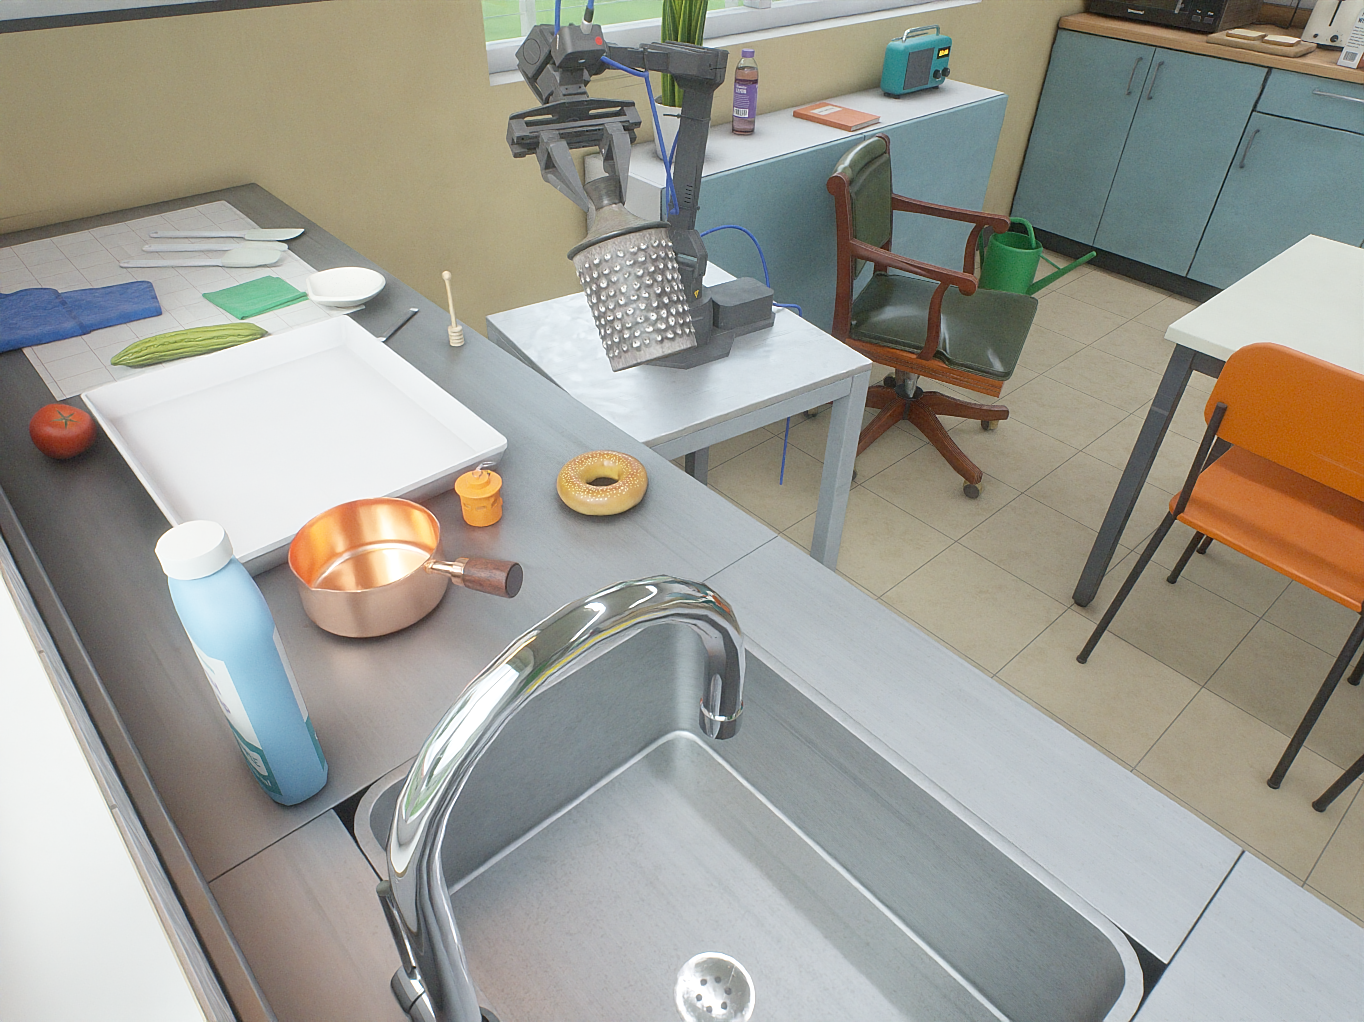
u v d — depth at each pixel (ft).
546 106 3.176
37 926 1.399
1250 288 6.215
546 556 3.093
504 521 3.235
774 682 2.741
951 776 2.438
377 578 2.972
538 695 2.622
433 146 6.642
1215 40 10.336
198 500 3.258
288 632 2.783
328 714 2.542
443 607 2.886
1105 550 6.821
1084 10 11.807
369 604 2.665
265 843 2.228
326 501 3.275
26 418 3.664
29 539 3.086
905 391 8.684
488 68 6.950
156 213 5.427
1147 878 2.221
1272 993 2.012
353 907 2.107
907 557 7.640
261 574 2.983
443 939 1.354
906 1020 2.533
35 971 1.346
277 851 2.212
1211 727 6.307
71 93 5.049
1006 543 7.822
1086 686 6.570
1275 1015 1.975
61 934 1.390
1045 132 12.180
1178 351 5.811
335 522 2.954
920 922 2.680
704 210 7.351
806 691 2.651
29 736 1.674
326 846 2.226
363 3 5.849
